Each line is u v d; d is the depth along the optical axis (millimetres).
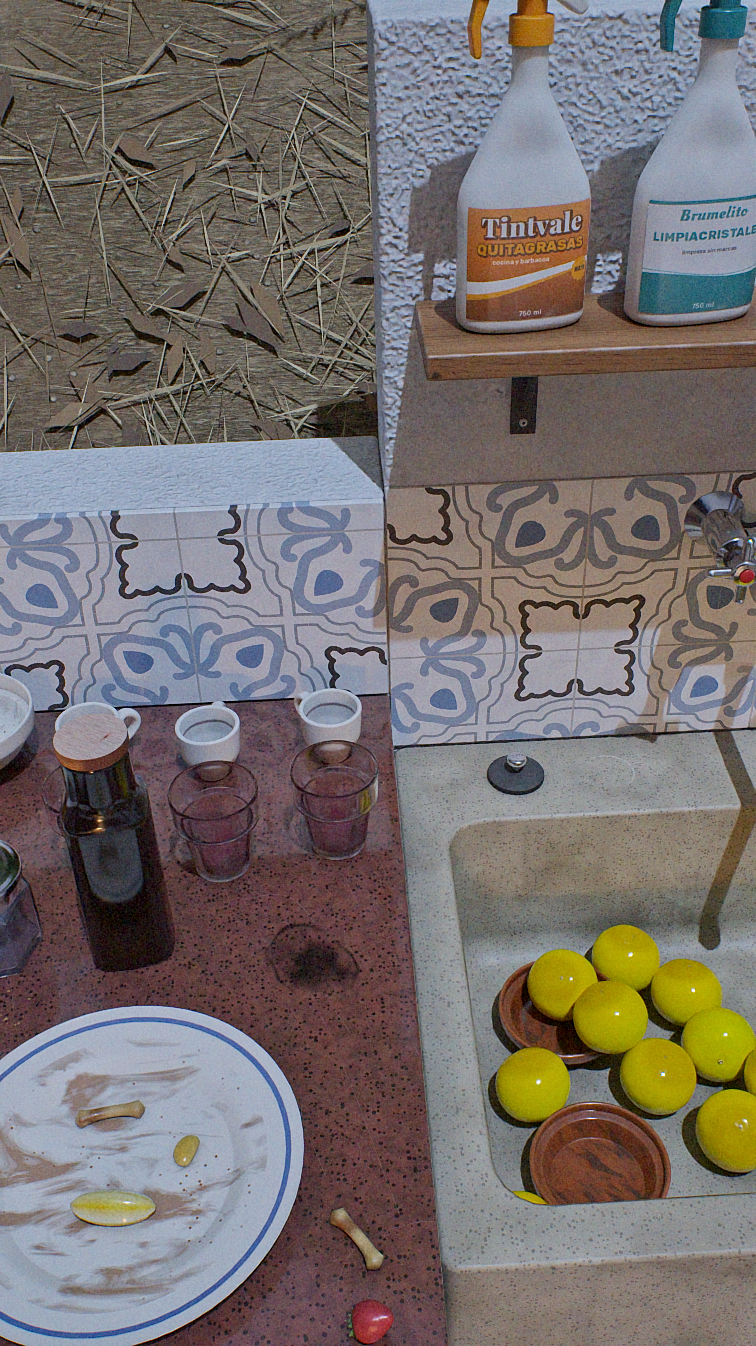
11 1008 980
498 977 1346
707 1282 906
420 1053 936
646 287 977
